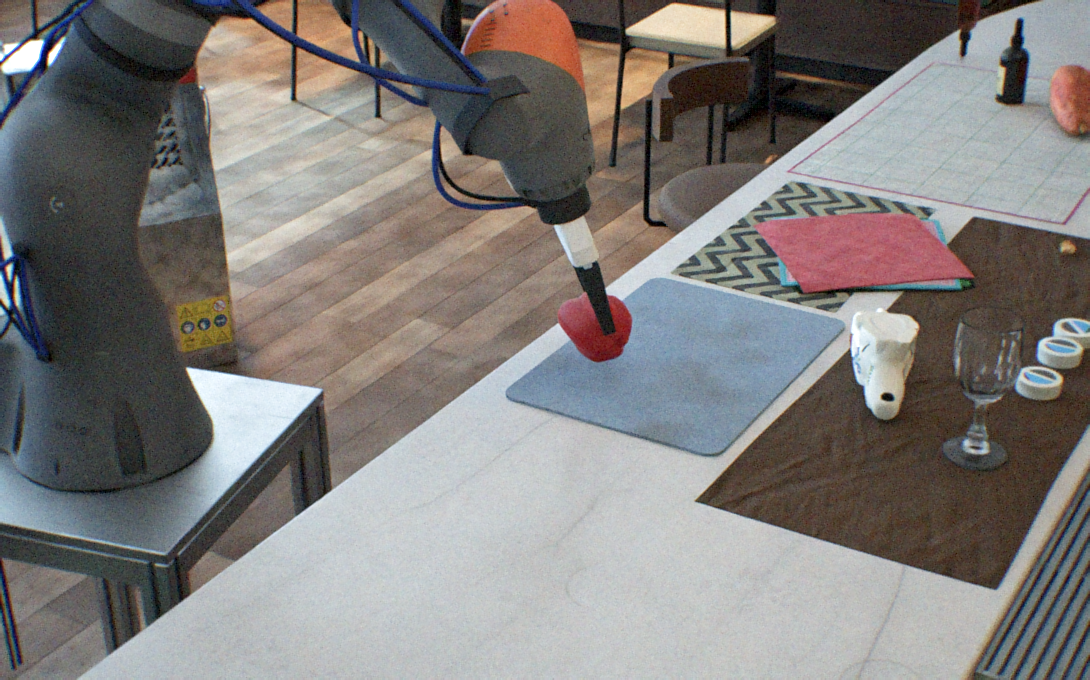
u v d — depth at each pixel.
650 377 1.847
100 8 1.685
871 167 2.463
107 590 2.339
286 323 4.406
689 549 1.542
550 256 4.806
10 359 1.905
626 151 5.617
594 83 6.310
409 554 1.536
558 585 1.490
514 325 4.388
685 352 1.903
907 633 1.424
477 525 1.580
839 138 2.581
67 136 1.718
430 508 1.608
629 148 5.644
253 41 6.844
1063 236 2.220
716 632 1.426
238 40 6.858
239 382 2.109
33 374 1.860
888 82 2.845
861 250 2.158
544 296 4.555
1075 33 3.118
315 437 2.088
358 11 1.647
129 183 1.759
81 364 1.830
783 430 1.743
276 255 4.818
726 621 1.440
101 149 1.728
